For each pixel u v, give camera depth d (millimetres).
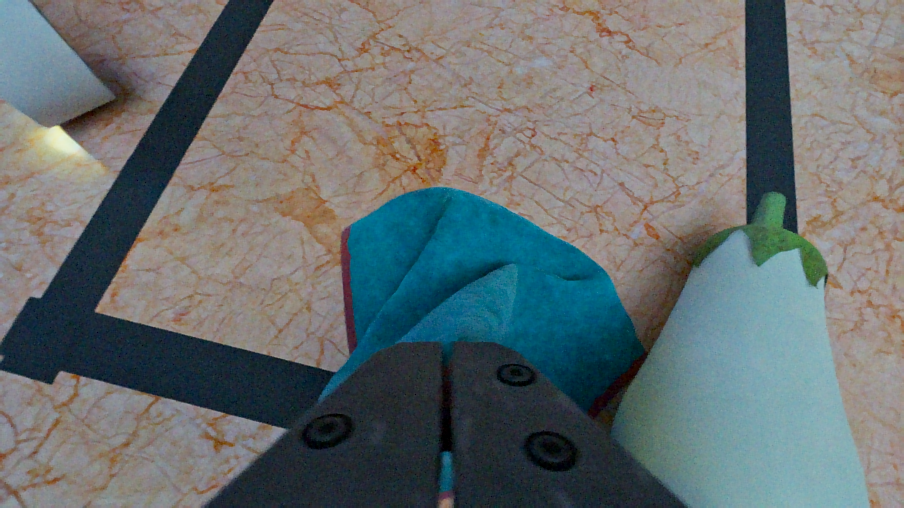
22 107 185
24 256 202
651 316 202
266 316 196
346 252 202
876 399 191
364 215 216
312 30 259
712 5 277
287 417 181
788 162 235
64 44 180
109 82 240
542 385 76
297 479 53
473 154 231
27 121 229
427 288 184
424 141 233
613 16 271
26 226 208
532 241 199
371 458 57
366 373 79
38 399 180
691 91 251
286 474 54
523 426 64
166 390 183
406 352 87
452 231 186
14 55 171
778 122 245
